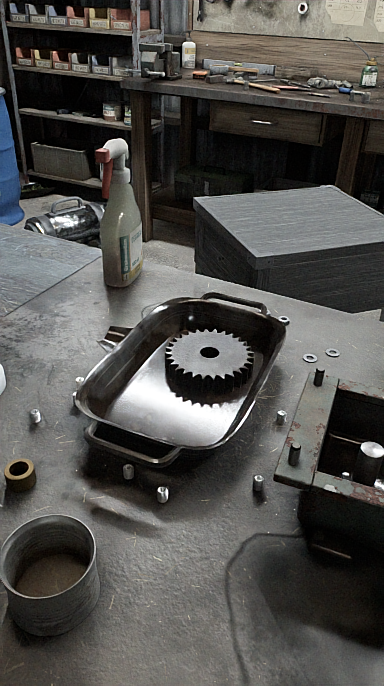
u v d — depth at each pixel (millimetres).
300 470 484
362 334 819
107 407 654
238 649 425
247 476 575
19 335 789
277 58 2955
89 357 748
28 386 691
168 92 2618
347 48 2776
